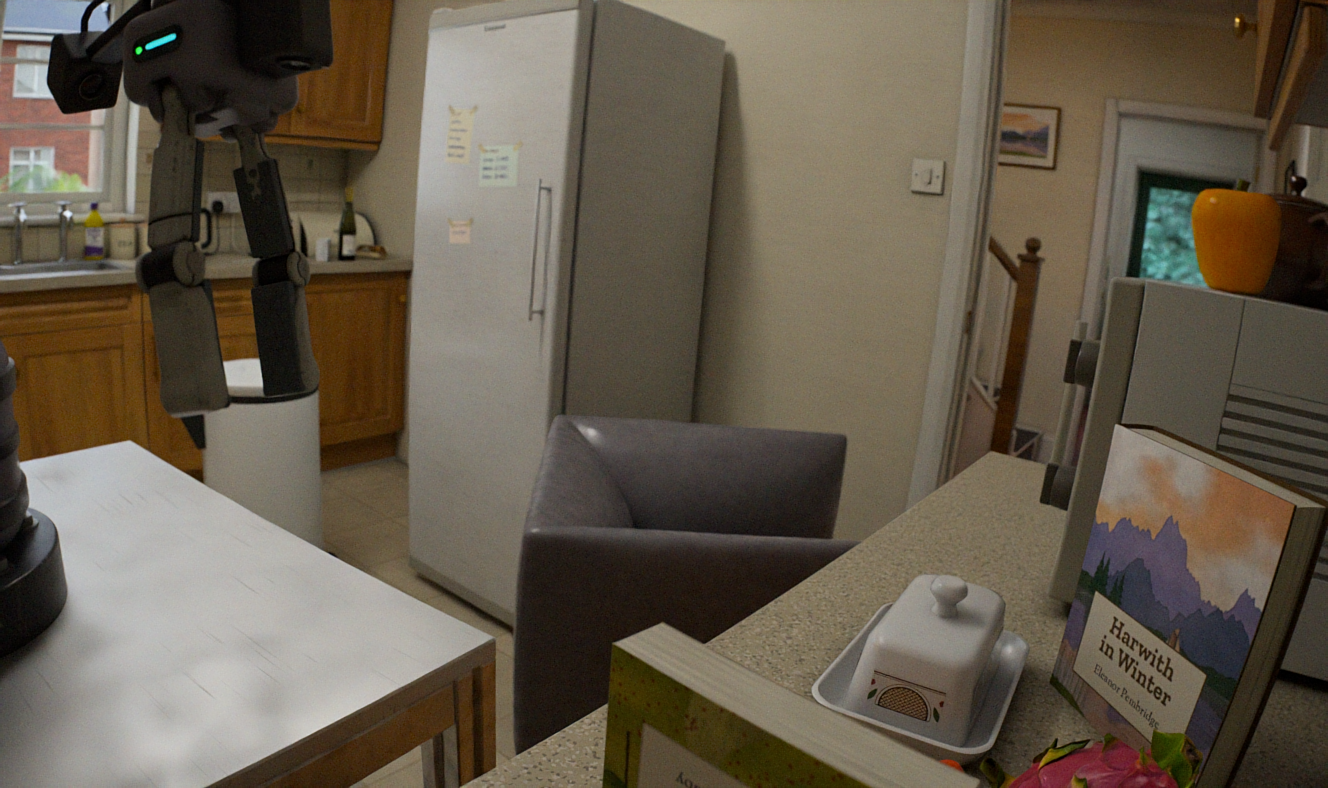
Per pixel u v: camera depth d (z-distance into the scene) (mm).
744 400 2431
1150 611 427
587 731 444
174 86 195
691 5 2362
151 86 192
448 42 2084
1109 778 293
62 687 388
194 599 518
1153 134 5769
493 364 2107
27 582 421
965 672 431
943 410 2041
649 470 1750
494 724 545
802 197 2228
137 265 190
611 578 1203
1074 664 494
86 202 2852
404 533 2826
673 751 217
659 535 1216
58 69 233
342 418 3269
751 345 2392
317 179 3517
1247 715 365
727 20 2293
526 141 1939
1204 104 3611
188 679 427
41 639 428
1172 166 5700
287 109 237
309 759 405
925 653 441
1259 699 363
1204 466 395
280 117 2996
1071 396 726
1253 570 351
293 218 3049
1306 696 482
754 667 529
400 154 3343
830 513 1884
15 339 2141
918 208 2026
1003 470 1037
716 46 2228
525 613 1208
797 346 2299
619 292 2122
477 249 2095
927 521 829
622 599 1210
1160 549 425
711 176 2338
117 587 512
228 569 570
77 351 2330
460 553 2305
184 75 191
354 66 3206
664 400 2380
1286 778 391
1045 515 870
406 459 3564
